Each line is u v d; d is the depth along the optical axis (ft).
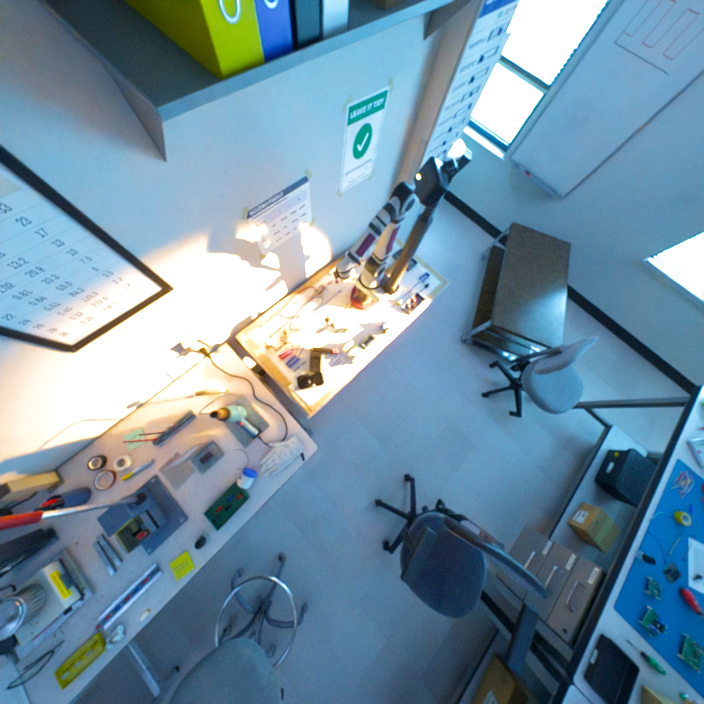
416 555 3.192
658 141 4.769
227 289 2.881
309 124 2.077
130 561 2.827
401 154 3.428
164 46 0.888
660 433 6.798
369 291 3.440
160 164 1.542
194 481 3.128
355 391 6.345
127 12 0.928
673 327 6.509
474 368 6.862
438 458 6.035
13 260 1.372
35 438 2.450
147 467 3.126
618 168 5.365
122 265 1.815
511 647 3.014
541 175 6.367
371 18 1.083
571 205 6.358
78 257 1.581
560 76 5.103
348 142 2.544
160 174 1.580
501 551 2.896
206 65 0.857
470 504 5.786
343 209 3.397
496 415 6.508
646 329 6.980
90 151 1.286
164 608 4.712
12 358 1.753
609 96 4.812
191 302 2.616
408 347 6.866
